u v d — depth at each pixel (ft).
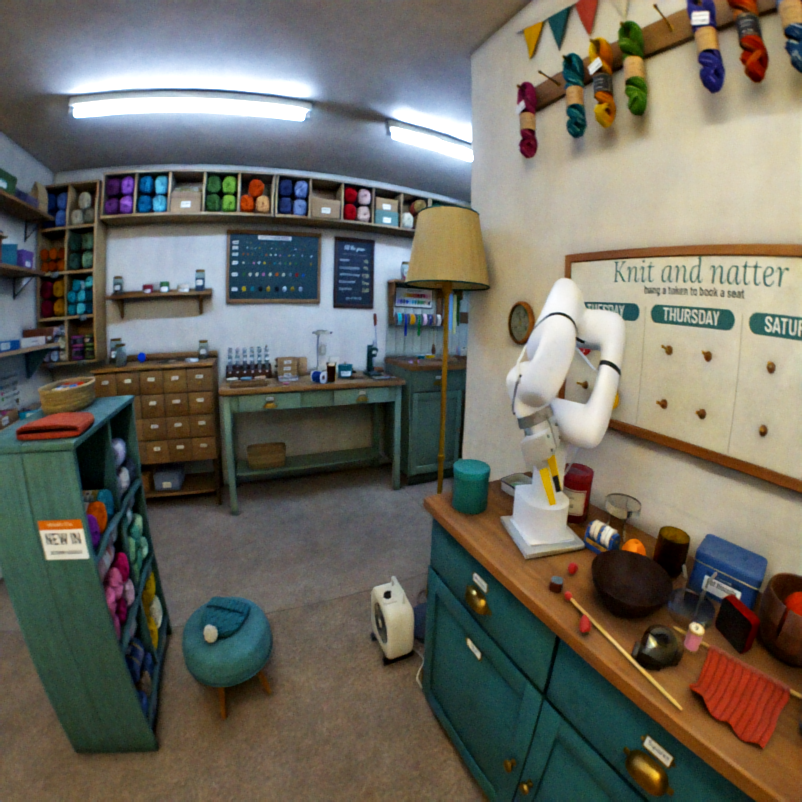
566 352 2.163
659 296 2.533
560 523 2.582
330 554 7.061
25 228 5.131
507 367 4.520
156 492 7.723
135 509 4.028
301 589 5.965
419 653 4.781
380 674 4.419
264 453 9.222
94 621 2.368
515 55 3.809
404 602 4.623
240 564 6.383
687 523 2.378
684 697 1.213
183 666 3.946
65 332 6.430
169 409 7.502
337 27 4.090
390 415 11.236
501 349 4.612
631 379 2.846
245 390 7.799
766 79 1.402
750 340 1.843
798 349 1.510
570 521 2.949
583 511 2.918
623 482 2.999
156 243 7.876
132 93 4.434
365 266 10.705
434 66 5.018
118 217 6.727
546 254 3.779
